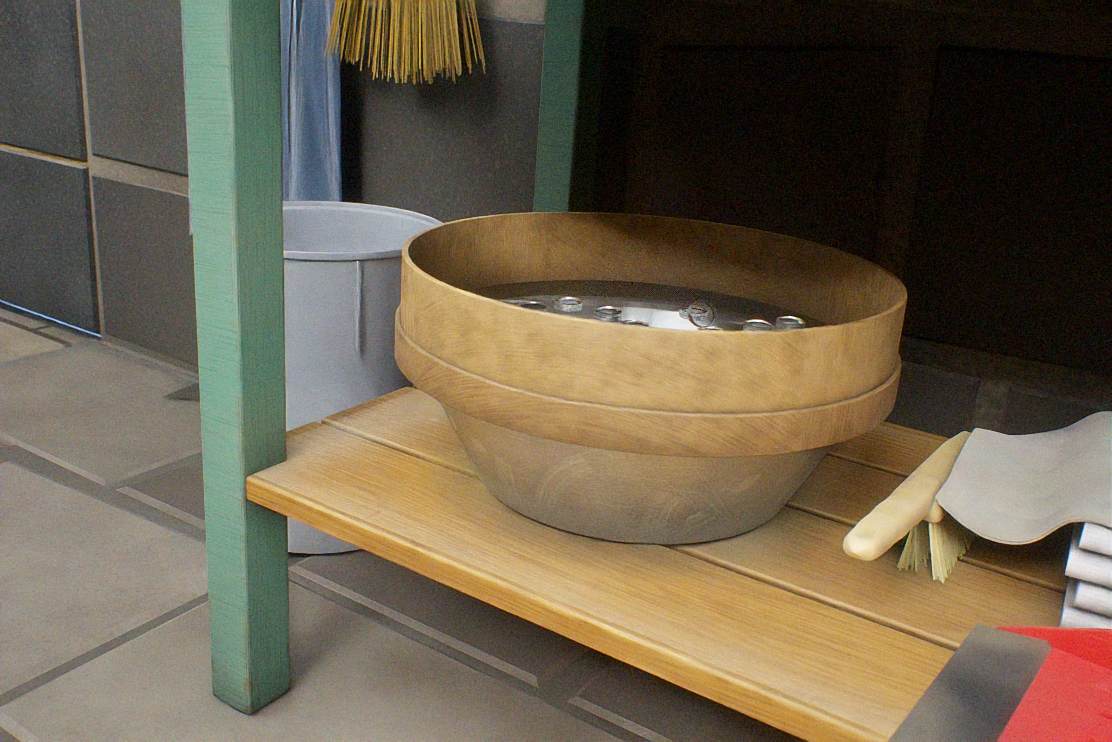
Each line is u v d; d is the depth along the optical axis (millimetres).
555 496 730
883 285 823
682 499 710
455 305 684
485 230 927
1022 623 684
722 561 736
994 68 919
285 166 1346
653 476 691
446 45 1129
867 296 852
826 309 908
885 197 1002
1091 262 913
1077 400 948
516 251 959
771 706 593
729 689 606
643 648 634
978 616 689
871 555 618
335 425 924
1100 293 915
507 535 750
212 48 713
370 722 887
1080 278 921
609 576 705
